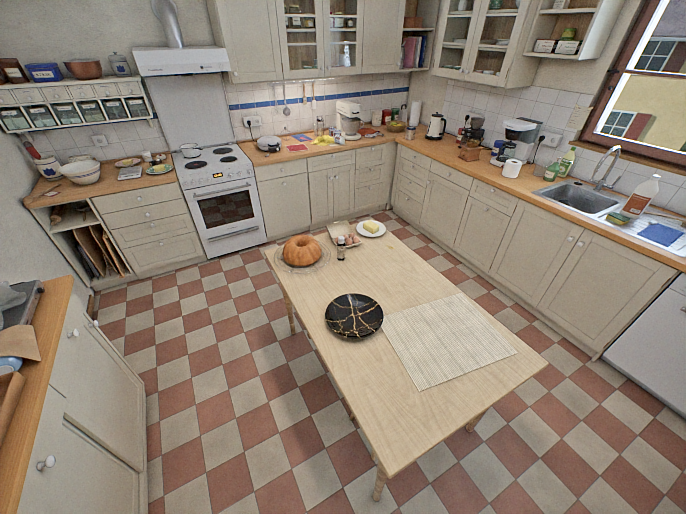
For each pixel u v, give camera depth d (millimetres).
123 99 2200
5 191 1825
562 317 2112
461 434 1671
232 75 2348
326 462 1564
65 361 1081
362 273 1613
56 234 2197
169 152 2694
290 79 2585
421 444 956
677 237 1640
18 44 1957
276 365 2010
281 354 2077
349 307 1409
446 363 1182
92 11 2032
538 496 1452
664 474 1523
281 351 2096
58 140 2303
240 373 1963
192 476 1515
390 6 2638
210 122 2715
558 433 1676
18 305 1073
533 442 1639
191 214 2566
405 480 1502
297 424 1713
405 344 1252
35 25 1947
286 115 2995
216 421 1726
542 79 2286
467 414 1029
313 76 2644
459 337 1280
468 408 1045
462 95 2927
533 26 2030
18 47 1963
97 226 2443
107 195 2162
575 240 1878
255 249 3047
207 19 2338
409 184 3101
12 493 681
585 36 1808
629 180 2007
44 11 1933
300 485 1486
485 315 1380
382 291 1504
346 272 1620
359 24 2591
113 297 2510
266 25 2282
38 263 1910
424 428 994
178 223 2529
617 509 1413
